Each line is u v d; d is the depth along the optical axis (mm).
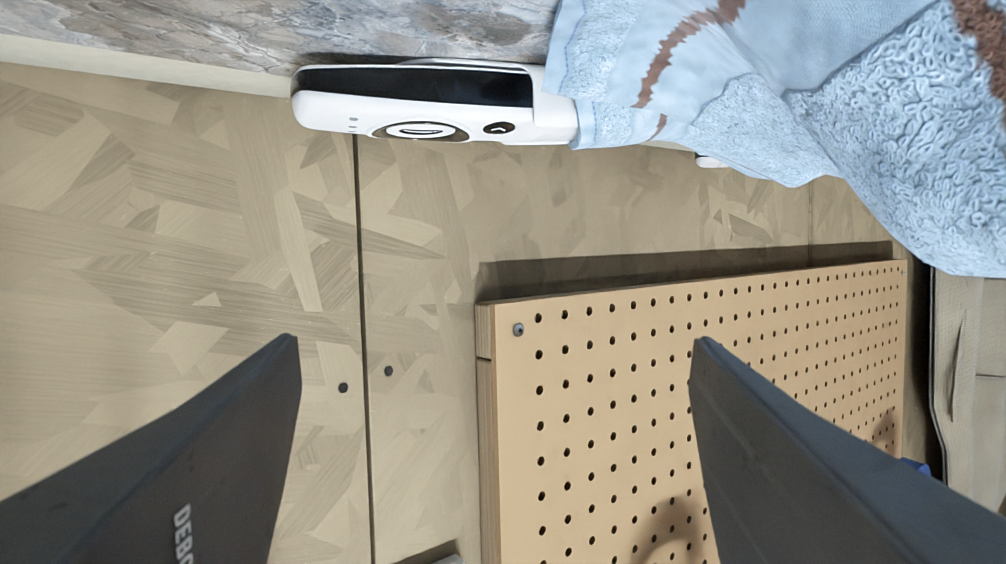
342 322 332
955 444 916
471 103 241
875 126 112
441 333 374
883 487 64
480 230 389
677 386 496
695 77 208
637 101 233
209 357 289
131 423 270
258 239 301
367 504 347
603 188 462
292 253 312
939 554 54
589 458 431
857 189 134
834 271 682
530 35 216
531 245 418
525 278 416
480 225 389
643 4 175
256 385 88
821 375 673
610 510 449
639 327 461
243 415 85
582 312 419
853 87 111
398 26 204
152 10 185
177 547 69
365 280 339
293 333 314
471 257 385
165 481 67
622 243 480
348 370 335
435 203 366
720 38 165
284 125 306
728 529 91
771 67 131
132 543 61
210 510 76
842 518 64
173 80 267
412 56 237
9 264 240
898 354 829
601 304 432
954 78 96
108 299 262
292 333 314
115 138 261
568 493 419
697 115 229
